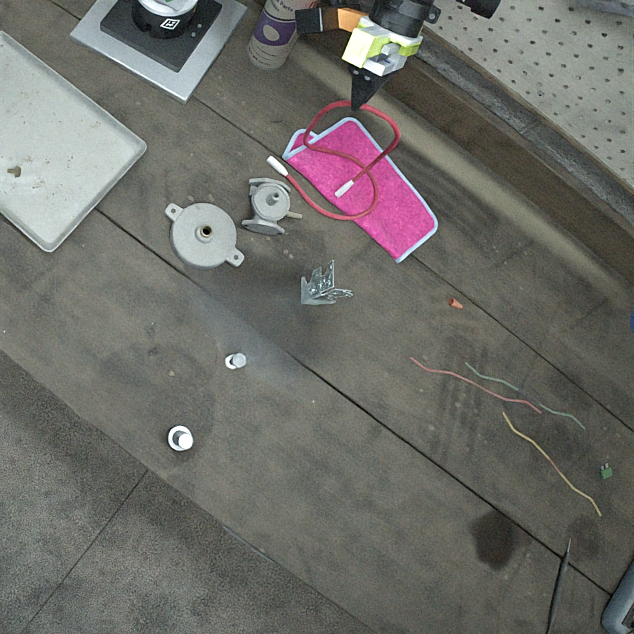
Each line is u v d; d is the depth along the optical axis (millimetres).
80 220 804
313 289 766
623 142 678
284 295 803
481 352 786
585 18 596
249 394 761
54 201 830
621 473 733
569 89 684
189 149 866
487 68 758
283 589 1457
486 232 844
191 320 789
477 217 851
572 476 731
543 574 689
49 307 788
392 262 824
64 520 1500
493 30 704
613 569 689
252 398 760
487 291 815
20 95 879
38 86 885
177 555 1481
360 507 718
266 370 772
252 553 1486
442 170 873
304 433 747
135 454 733
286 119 888
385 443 745
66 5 938
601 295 819
